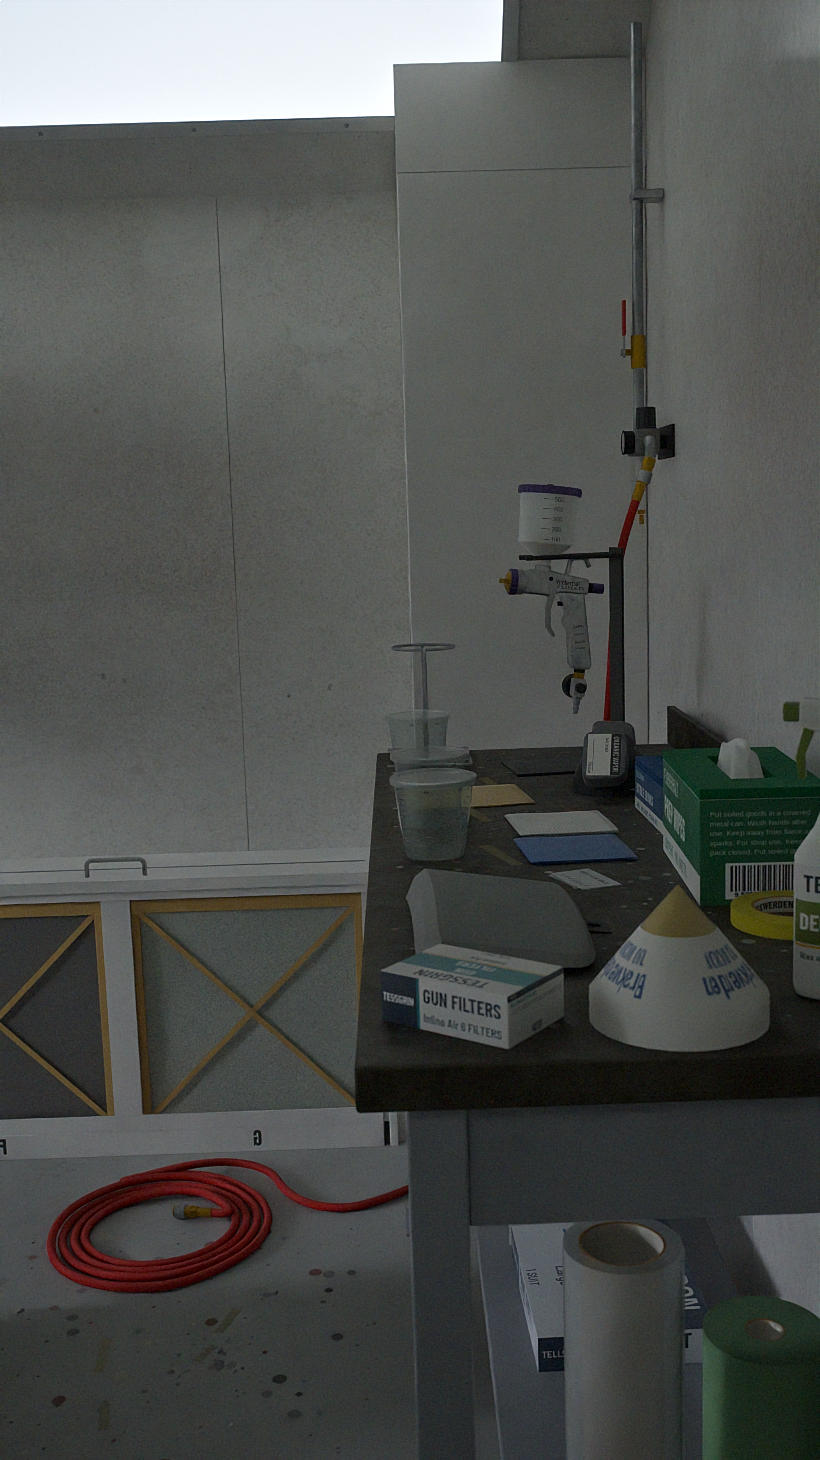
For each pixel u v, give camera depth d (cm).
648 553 287.1
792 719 122.5
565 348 280.9
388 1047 116.1
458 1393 119.7
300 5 262.8
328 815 315.0
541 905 143.5
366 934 147.7
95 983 296.5
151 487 303.4
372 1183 285.1
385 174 291.8
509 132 274.5
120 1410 214.7
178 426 301.5
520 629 289.3
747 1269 221.0
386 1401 214.9
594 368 281.6
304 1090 300.8
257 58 270.7
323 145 286.2
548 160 275.4
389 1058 113.7
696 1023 113.1
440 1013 118.3
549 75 273.0
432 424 282.7
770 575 194.1
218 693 310.4
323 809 314.7
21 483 302.8
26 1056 298.7
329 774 313.5
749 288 200.3
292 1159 296.9
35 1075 299.3
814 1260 183.5
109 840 315.0
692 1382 184.7
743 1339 141.6
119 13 262.9
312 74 273.6
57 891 291.4
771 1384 137.5
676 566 258.9
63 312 297.5
